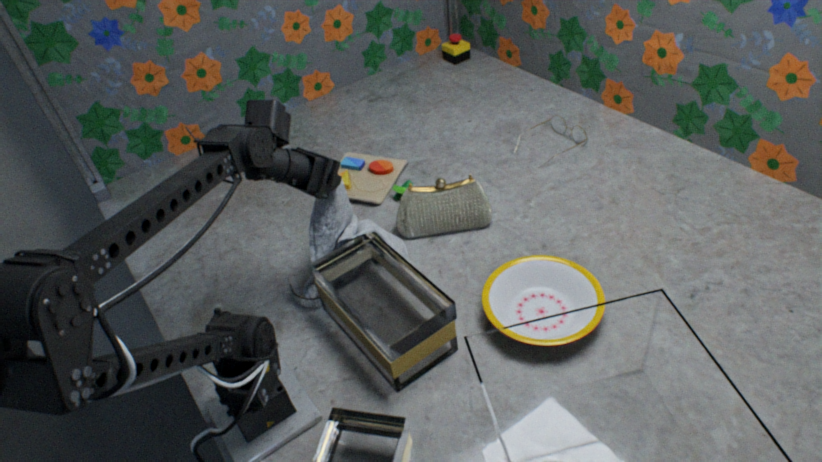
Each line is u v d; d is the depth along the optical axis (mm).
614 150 1456
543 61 1741
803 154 1230
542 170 1424
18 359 546
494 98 1717
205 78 1601
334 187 1032
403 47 1940
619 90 1555
